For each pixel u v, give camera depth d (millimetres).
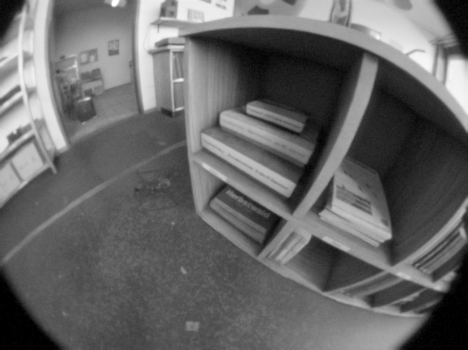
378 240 193
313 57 324
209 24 200
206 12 1601
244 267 528
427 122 150
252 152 362
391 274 150
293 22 129
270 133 343
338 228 262
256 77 548
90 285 276
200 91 366
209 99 406
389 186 330
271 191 348
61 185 652
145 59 1410
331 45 143
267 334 264
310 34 132
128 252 492
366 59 102
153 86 1707
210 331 278
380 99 304
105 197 705
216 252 579
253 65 493
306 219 289
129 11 2628
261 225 527
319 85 446
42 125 636
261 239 529
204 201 654
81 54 2254
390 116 296
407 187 218
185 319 309
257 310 363
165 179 849
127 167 949
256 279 481
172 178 926
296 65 464
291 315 325
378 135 357
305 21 119
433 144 120
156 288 395
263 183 355
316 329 236
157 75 1527
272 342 227
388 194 319
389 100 278
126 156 1049
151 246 550
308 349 155
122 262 442
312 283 392
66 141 975
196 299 391
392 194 293
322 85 438
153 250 536
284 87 541
